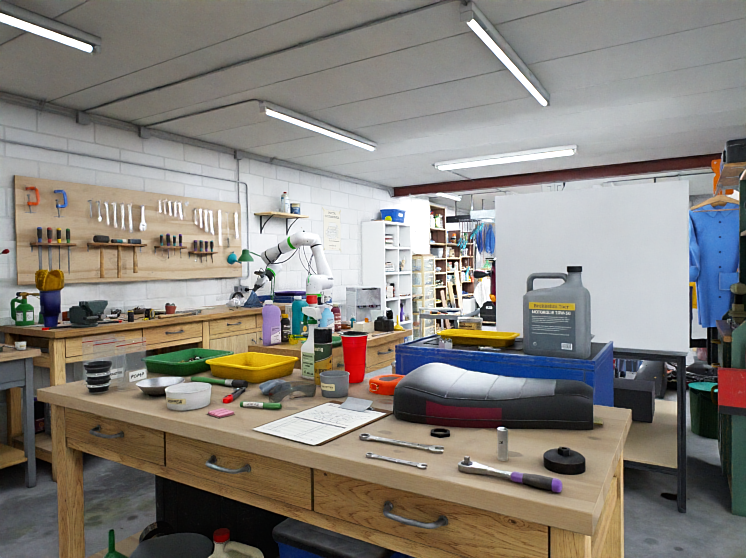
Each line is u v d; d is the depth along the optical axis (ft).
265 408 4.930
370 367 9.733
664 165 19.431
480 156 18.279
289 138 15.326
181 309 13.889
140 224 13.399
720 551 7.245
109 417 5.125
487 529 3.259
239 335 13.908
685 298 8.222
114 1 7.327
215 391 5.636
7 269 11.013
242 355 6.915
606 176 20.290
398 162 19.168
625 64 9.957
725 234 14.513
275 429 4.246
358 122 13.720
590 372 5.030
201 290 15.411
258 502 4.331
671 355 8.388
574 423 4.148
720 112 13.295
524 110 12.864
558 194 9.204
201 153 15.426
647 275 8.496
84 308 10.179
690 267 14.801
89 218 12.389
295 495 4.089
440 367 5.017
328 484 3.914
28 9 7.515
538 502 2.926
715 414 11.757
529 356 5.337
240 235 16.583
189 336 12.510
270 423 4.411
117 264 12.840
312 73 10.189
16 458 9.642
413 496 3.532
